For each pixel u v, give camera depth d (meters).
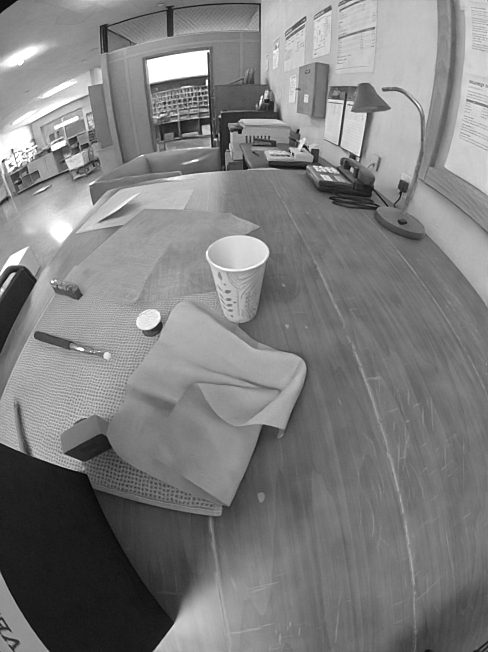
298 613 0.139
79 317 0.382
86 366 0.321
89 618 0.059
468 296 0.434
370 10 0.276
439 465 0.233
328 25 0.572
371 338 0.359
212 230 0.543
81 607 0.064
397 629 0.097
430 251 0.537
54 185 4.250
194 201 0.665
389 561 0.168
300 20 0.765
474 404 0.279
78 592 0.076
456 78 0.234
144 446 0.257
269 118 1.925
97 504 0.202
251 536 0.202
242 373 0.313
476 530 0.160
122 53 1.584
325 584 0.161
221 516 0.216
